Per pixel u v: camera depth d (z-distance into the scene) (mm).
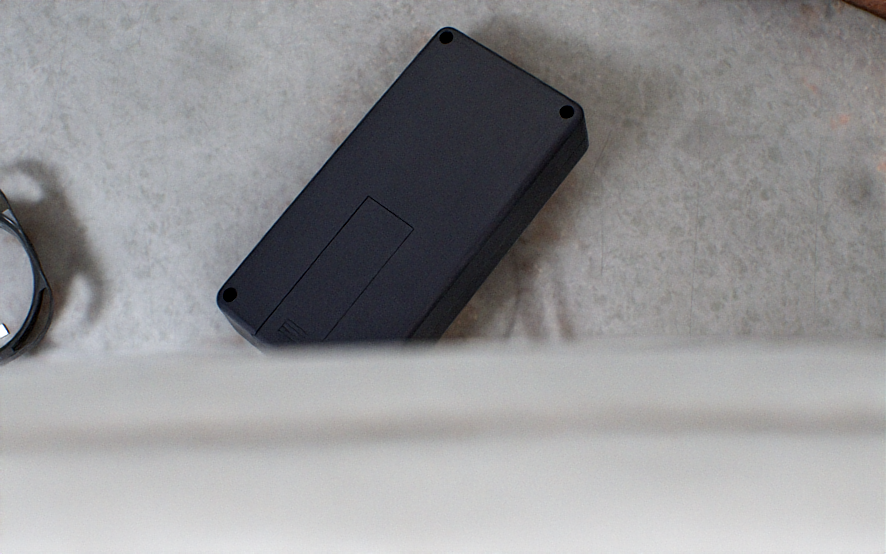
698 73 519
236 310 454
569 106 461
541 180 457
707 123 515
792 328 504
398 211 457
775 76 523
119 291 476
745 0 528
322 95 499
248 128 493
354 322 442
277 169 492
